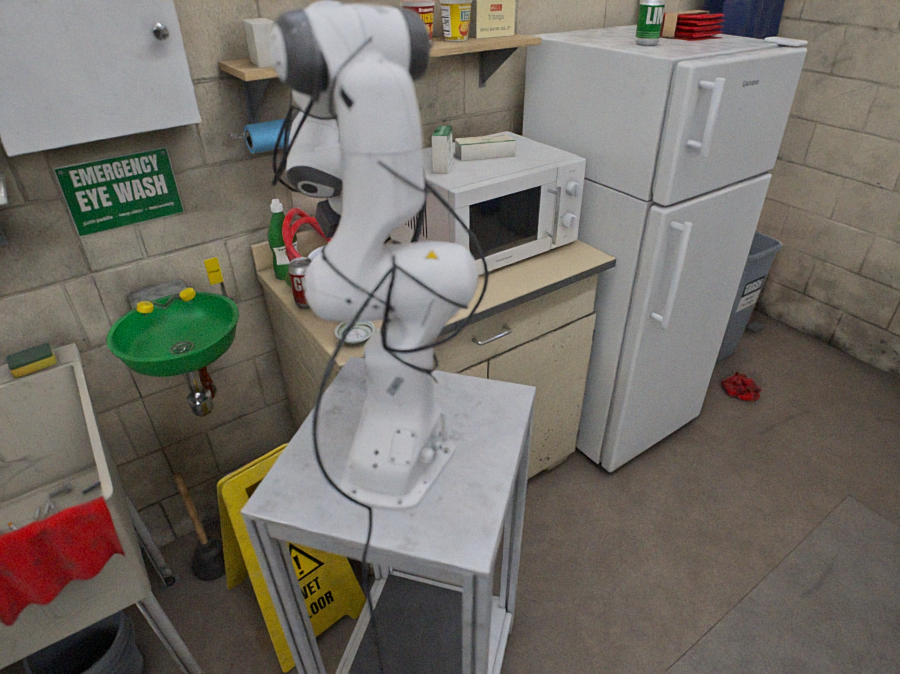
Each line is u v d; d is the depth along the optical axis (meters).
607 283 1.817
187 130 1.389
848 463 2.203
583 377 1.969
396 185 0.744
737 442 2.310
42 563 0.997
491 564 0.843
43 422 1.377
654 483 2.142
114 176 1.339
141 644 1.651
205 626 1.699
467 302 0.854
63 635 1.129
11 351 1.382
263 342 1.793
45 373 1.335
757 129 1.630
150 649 1.639
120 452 1.679
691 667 1.586
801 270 2.848
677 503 2.063
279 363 1.864
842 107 2.450
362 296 0.804
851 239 2.603
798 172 2.701
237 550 1.660
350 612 1.700
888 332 2.600
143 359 1.236
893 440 2.300
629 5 2.015
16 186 1.236
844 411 2.451
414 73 0.794
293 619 1.088
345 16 0.724
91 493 1.426
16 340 1.378
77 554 1.013
